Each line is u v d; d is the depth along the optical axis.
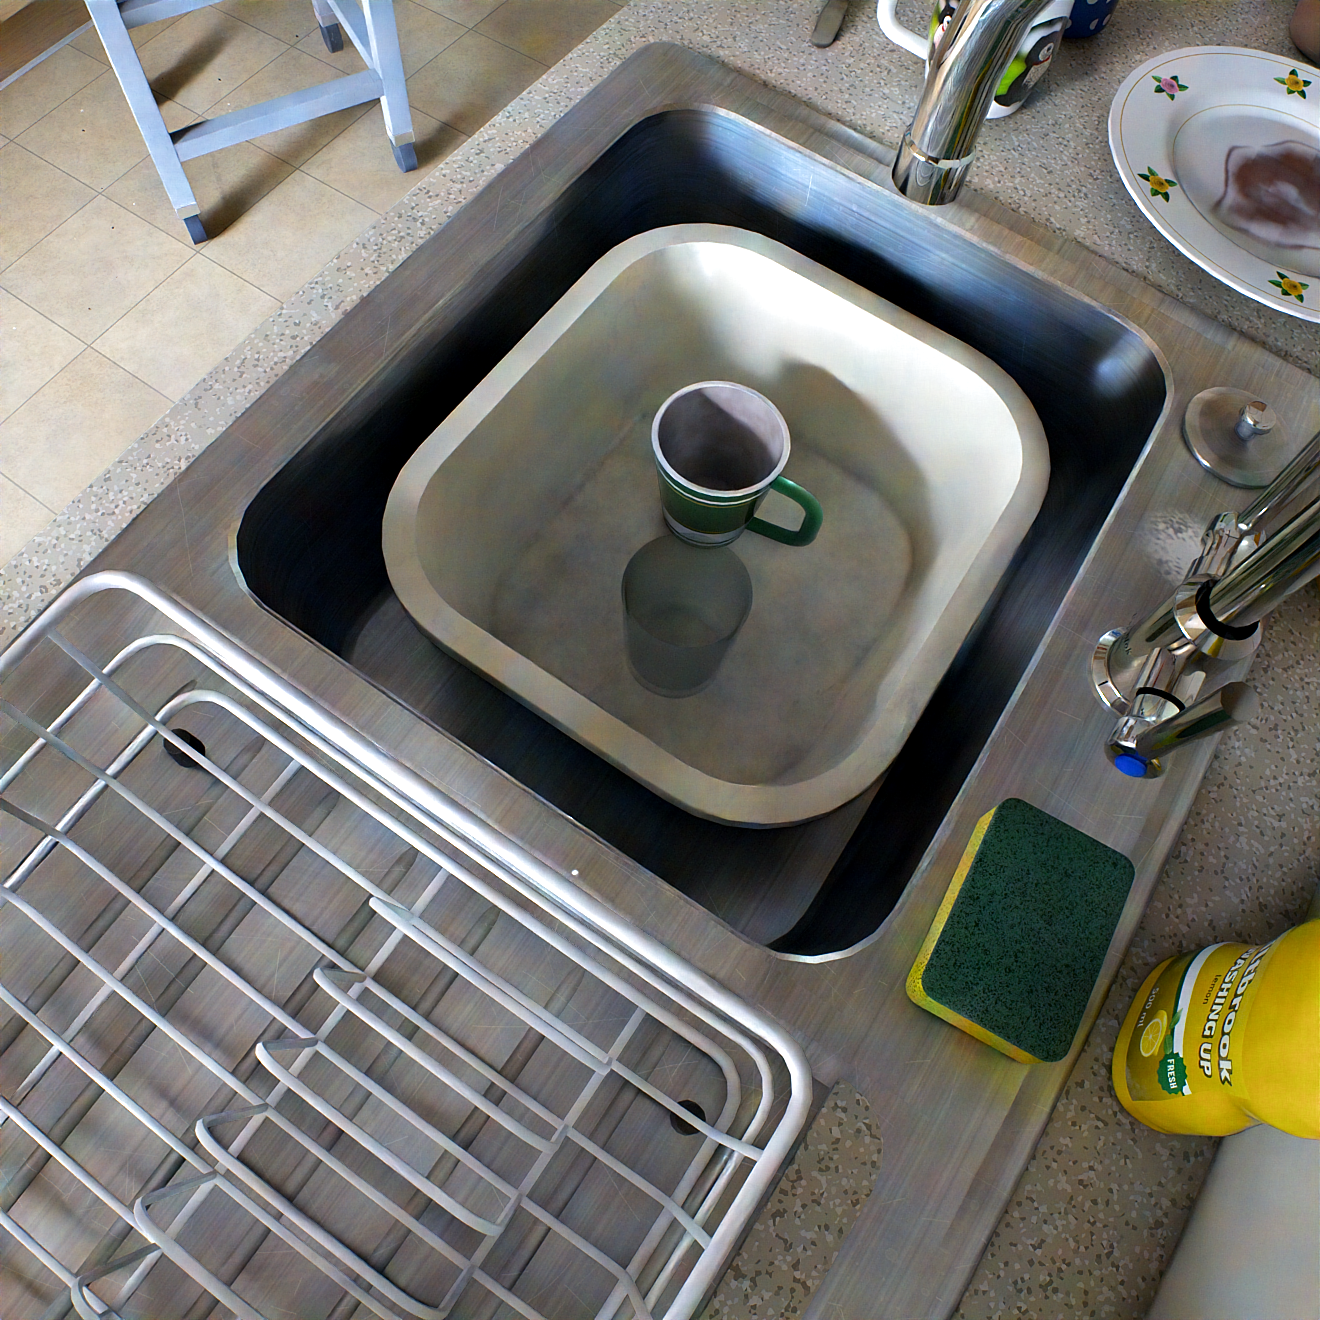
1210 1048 0.367
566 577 0.701
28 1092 0.389
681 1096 0.424
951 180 0.345
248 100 1.913
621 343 0.689
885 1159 0.414
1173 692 0.438
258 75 1.944
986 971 0.415
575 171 0.631
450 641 0.536
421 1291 0.388
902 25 0.716
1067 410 0.681
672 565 0.710
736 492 0.626
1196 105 0.683
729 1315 0.388
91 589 0.367
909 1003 0.439
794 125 0.660
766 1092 0.356
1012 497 0.595
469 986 0.437
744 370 0.735
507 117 0.650
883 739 0.528
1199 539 0.546
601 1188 0.408
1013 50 0.301
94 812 0.457
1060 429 0.695
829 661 0.688
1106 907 0.429
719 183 0.708
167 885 0.446
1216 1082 0.360
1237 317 0.620
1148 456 0.568
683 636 0.689
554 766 0.651
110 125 1.869
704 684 0.676
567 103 0.659
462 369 0.635
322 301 0.579
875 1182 0.411
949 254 0.646
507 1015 0.433
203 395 0.548
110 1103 0.408
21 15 1.848
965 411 0.650
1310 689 0.516
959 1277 0.394
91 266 1.724
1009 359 0.680
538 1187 0.407
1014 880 0.432
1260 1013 0.340
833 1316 0.387
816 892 0.628
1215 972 0.394
